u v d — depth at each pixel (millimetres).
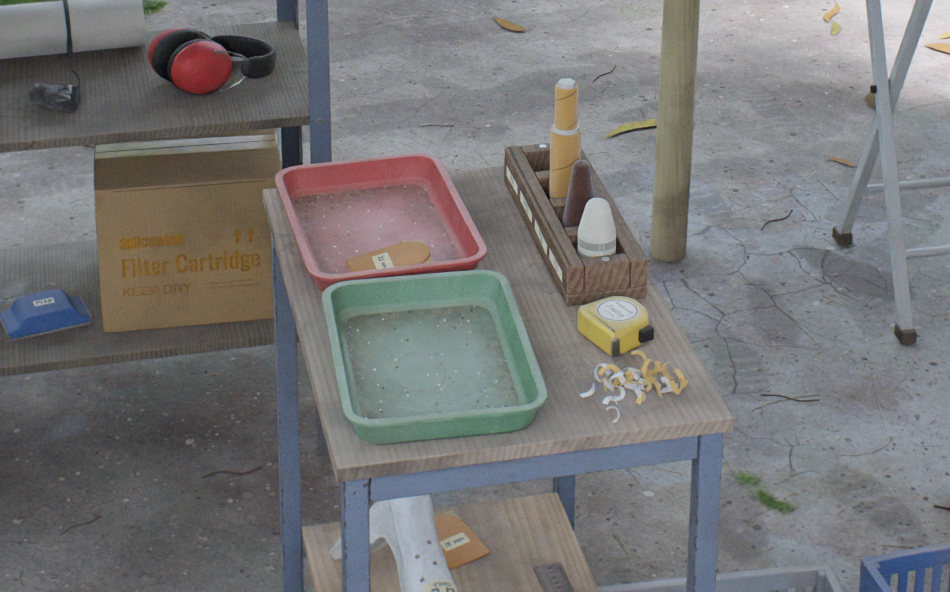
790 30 5036
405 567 2511
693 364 2235
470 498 3286
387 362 2222
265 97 3227
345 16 5075
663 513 3258
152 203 3226
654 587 2769
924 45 4964
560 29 5020
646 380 2152
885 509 3278
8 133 3099
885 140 3738
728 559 3156
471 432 2097
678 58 3832
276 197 2572
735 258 4002
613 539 3196
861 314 3819
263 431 3448
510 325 2255
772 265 3980
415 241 2432
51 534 3193
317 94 3158
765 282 3920
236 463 3365
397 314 2313
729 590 2794
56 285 3424
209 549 3162
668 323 2311
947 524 3246
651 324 2309
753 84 4744
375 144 4432
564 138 2462
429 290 2328
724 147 4444
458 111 4588
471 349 2248
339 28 5005
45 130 3110
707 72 4801
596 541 3191
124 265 3253
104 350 3244
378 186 2592
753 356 3681
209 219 3253
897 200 3735
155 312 3292
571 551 2700
